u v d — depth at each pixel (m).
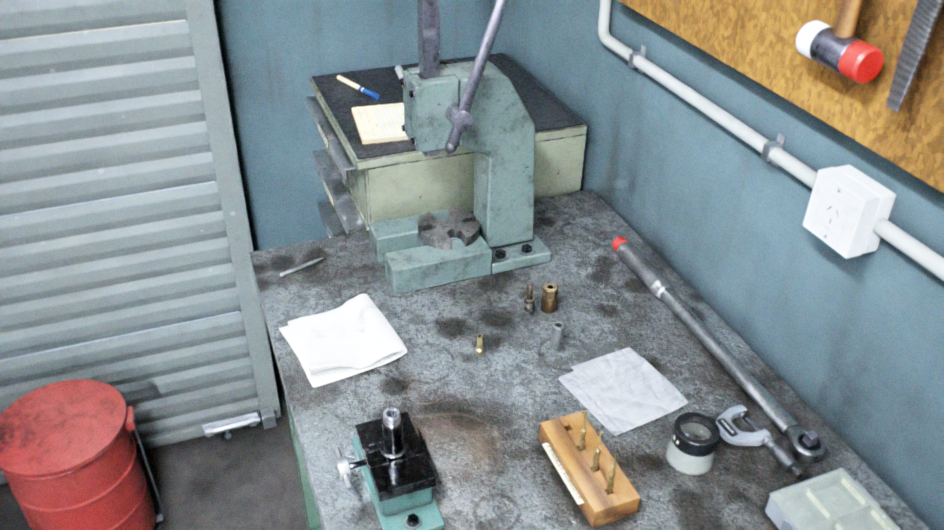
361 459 1.002
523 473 0.998
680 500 0.966
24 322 1.875
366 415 1.075
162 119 1.744
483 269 1.331
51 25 1.569
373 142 1.473
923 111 0.806
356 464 0.938
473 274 1.329
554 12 1.619
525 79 1.736
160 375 2.093
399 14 1.865
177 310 2.009
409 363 1.162
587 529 0.931
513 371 1.151
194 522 1.996
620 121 1.459
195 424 2.218
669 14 1.187
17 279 1.815
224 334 2.090
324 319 1.230
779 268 1.124
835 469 1.008
